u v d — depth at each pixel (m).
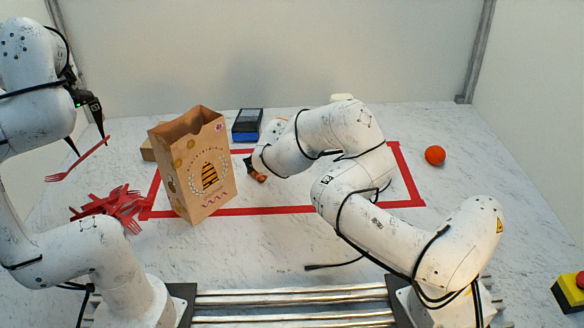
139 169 1.096
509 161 1.048
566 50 0.789
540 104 0.914
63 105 0.418
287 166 0.685
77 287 0.526
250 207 0.951
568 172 0.817
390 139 1.161
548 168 0.896
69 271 0.470
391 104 1.333
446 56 1.228
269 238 0.868
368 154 0.587
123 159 1.140
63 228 0.483
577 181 0.785
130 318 0.585
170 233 0.891
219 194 0.932
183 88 1.285
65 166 1.126
